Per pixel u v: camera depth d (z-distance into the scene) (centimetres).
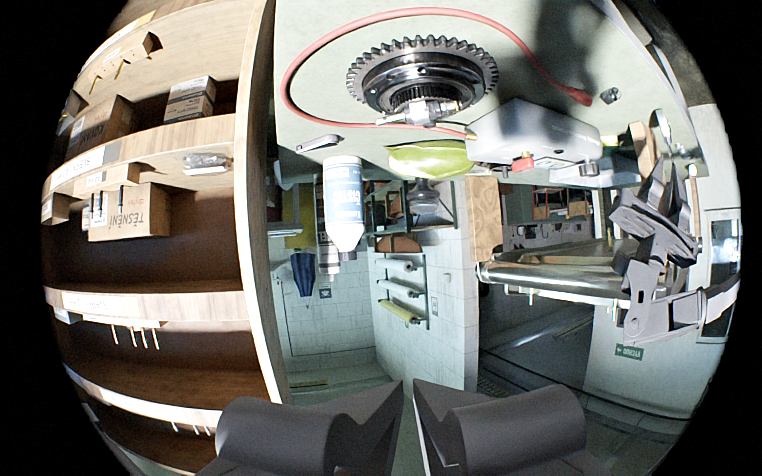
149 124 55.8
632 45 13.0
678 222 19.5
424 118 23.5
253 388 54.9
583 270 47.4
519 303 644.4
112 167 26.6
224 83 54.6
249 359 65.3
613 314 44.2
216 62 45.0
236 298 38.5
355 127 37.3
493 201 81.0
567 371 361.0
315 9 14.4
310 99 28.6
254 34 30.1
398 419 8.6
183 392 45.6
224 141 32.9
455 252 253.0
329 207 52.5
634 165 50.9
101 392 28.0
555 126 30.5
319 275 503.5
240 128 33.2
